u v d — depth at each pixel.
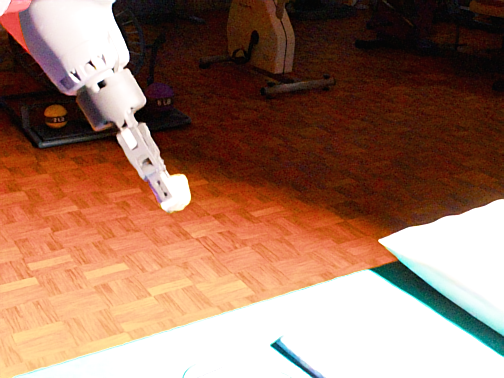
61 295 2.316
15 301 2.277
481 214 1.254
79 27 0.818
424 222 2.880
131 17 4.269
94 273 2.452
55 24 0.811
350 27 6.907
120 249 2.617
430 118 4.198
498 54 5.046
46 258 2.543
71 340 2.089
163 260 2.547
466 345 1.055
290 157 3.543
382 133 3.920
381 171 3.392
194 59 5.494
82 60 0.822
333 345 1.018
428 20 5.786
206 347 1.042
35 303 2.269
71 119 4.043
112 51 0.838
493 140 3.850
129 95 0.848
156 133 3.844
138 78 4.924
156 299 2.307
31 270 2.462
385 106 4.410
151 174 0.836
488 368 0.970
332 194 3.126
